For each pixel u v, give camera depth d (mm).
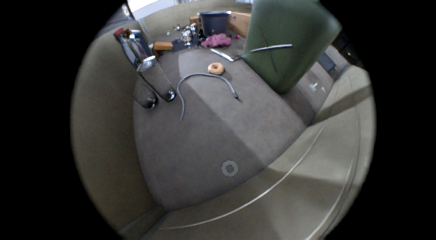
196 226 108
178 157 275
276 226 54
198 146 291
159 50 434
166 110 333
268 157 281
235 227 84
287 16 107
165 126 310
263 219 78
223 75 398
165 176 248
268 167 259
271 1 95
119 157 166
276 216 71
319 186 63
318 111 357
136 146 275
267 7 125
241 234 65
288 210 68
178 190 235
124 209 78
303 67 197
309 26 82
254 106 345
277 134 309
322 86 452
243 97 358
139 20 367
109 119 166
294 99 370
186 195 231
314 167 106
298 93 387
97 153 84
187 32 453
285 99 366
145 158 263
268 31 204
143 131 299
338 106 178
